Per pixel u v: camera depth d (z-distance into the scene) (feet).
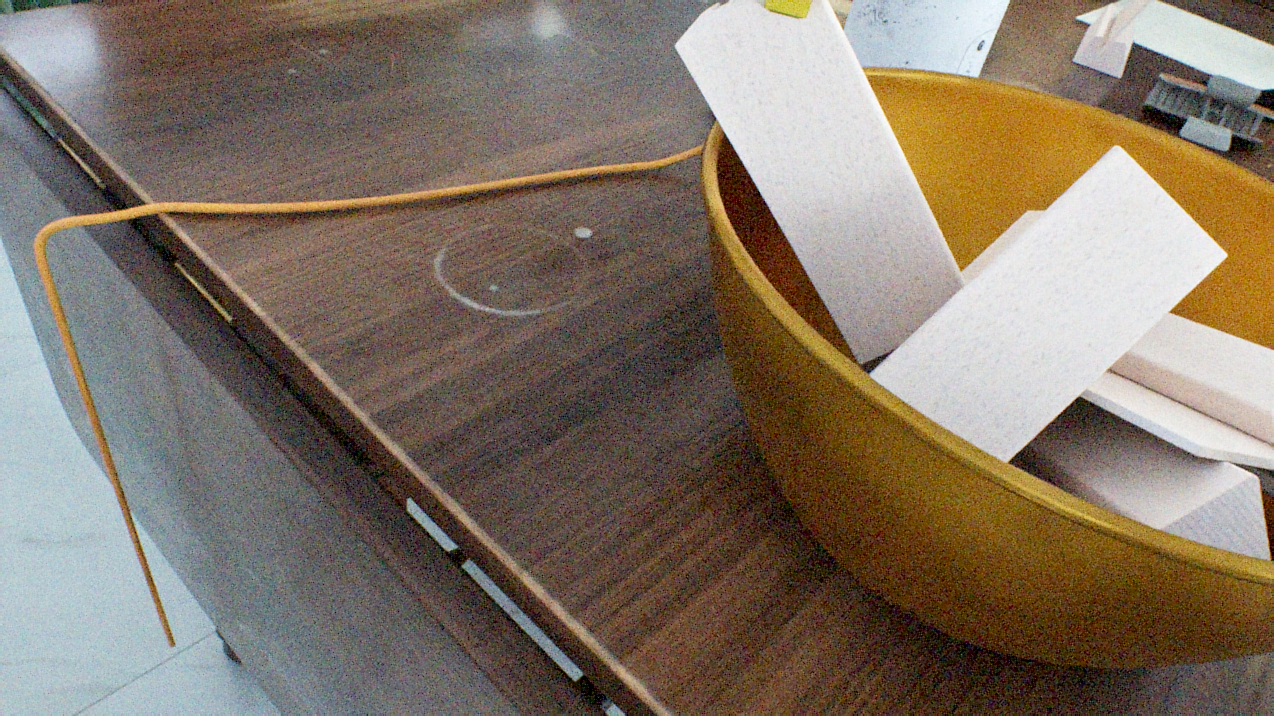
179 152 1.653
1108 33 3.140
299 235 1.524
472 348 1.384
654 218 1.769
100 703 3.228
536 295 1.514
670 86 2.270
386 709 1.443
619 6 2.652
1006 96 1.407
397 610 1.203
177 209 1.501
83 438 2.541
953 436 0.727
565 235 1.667
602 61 2.315
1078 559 0.737
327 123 1.829
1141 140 1.381
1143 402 1.050
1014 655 1.013
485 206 1.695
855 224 1.097
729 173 1.179
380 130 1.844
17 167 1.760
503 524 1.140
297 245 1.502
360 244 1.535
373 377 1.298
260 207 1.536
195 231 1.482
